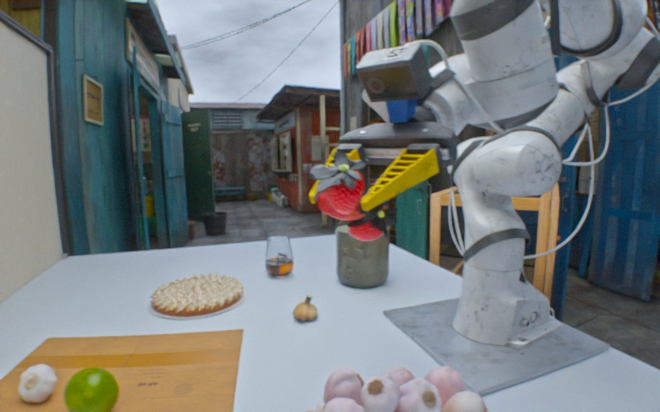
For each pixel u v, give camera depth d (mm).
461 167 697
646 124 2714
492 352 623
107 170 2352
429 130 359
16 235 989
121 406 497
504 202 690
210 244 5391
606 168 3087
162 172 4772
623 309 2708
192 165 7231
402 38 3141
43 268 1153
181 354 652
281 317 817
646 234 2785
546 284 1354
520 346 626
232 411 497
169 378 575
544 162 541
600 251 3191
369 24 3796
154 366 609
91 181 2025
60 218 1312
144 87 3717
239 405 517
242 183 11092
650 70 544
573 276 3577
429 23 2713
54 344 667
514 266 643
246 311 852
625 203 2947
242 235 5983
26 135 1076
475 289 672
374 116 5050
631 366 549
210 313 842
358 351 666
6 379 533
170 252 1413
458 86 424
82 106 1904
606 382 518
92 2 2028
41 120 1189
